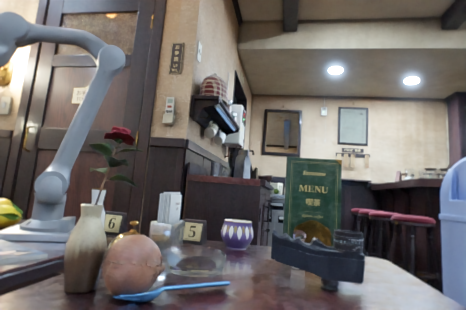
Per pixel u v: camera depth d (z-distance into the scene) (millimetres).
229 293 420
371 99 4499
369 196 4270
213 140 2452
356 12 3043
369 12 3026
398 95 4335
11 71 2063
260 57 3491
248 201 1678
